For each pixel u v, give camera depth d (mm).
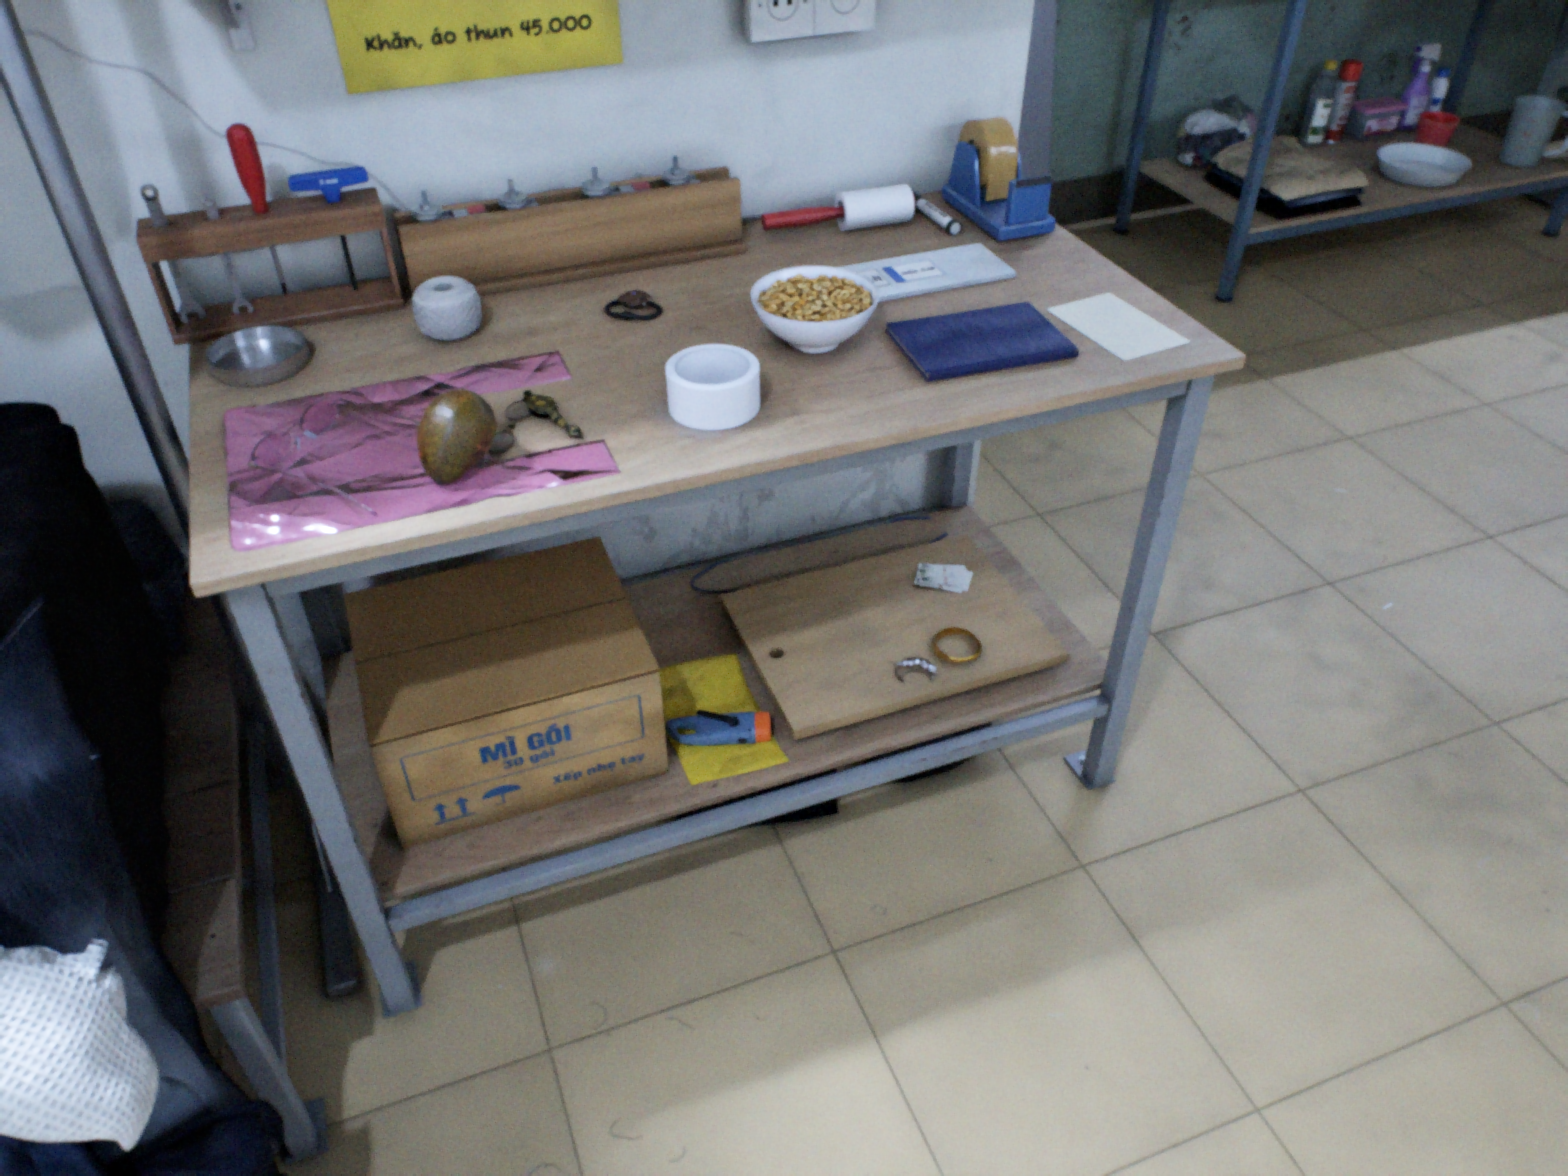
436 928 1680
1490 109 3945
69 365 1492
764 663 1758
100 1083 970
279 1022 1420
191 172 1413
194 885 1279
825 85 1633
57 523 1189
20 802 964
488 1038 1550
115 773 1177
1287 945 1653
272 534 1126
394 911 1483
